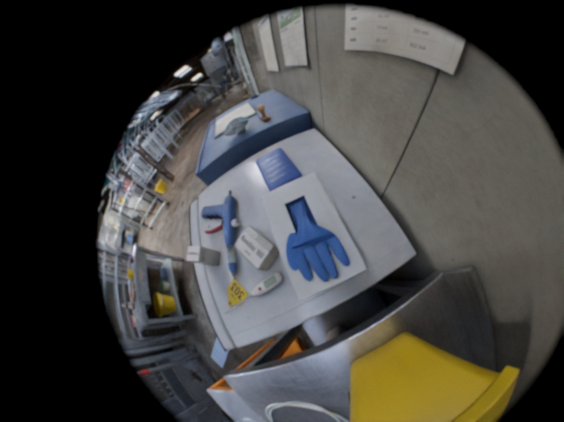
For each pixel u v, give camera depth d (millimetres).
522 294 74
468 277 170
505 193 78
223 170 395
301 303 274
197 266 292
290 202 267
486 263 139
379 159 264
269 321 262
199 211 333
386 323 218
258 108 309
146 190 719
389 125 179
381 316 234
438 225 214
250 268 291
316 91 259
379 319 226
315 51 117
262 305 271
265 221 319
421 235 275
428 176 180
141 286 358
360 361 185
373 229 314
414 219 271
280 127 386
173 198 1393
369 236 310
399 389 87
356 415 70
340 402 170
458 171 127
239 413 172
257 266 248
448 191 160
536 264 51
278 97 452
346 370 195
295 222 256
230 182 356
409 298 235
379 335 213
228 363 852
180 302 983
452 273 207
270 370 189
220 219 323
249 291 278
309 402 169
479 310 155
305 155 373
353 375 154
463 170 119
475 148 86
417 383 82
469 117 67
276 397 168
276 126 373
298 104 404
